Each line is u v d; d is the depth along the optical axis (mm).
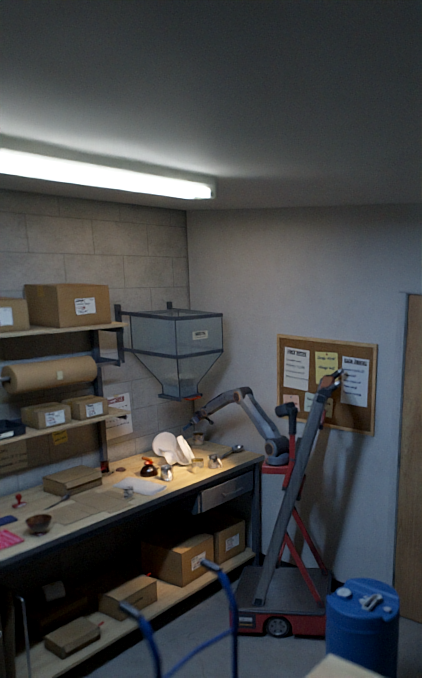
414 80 1075
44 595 3457
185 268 4270
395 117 1350
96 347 3691
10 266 3253
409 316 3435
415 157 1859
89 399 3536
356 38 880
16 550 2783
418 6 770
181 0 771
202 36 888
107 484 3589
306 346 3854
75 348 3641
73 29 889
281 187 2700
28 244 3316
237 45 919
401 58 961
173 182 2248
